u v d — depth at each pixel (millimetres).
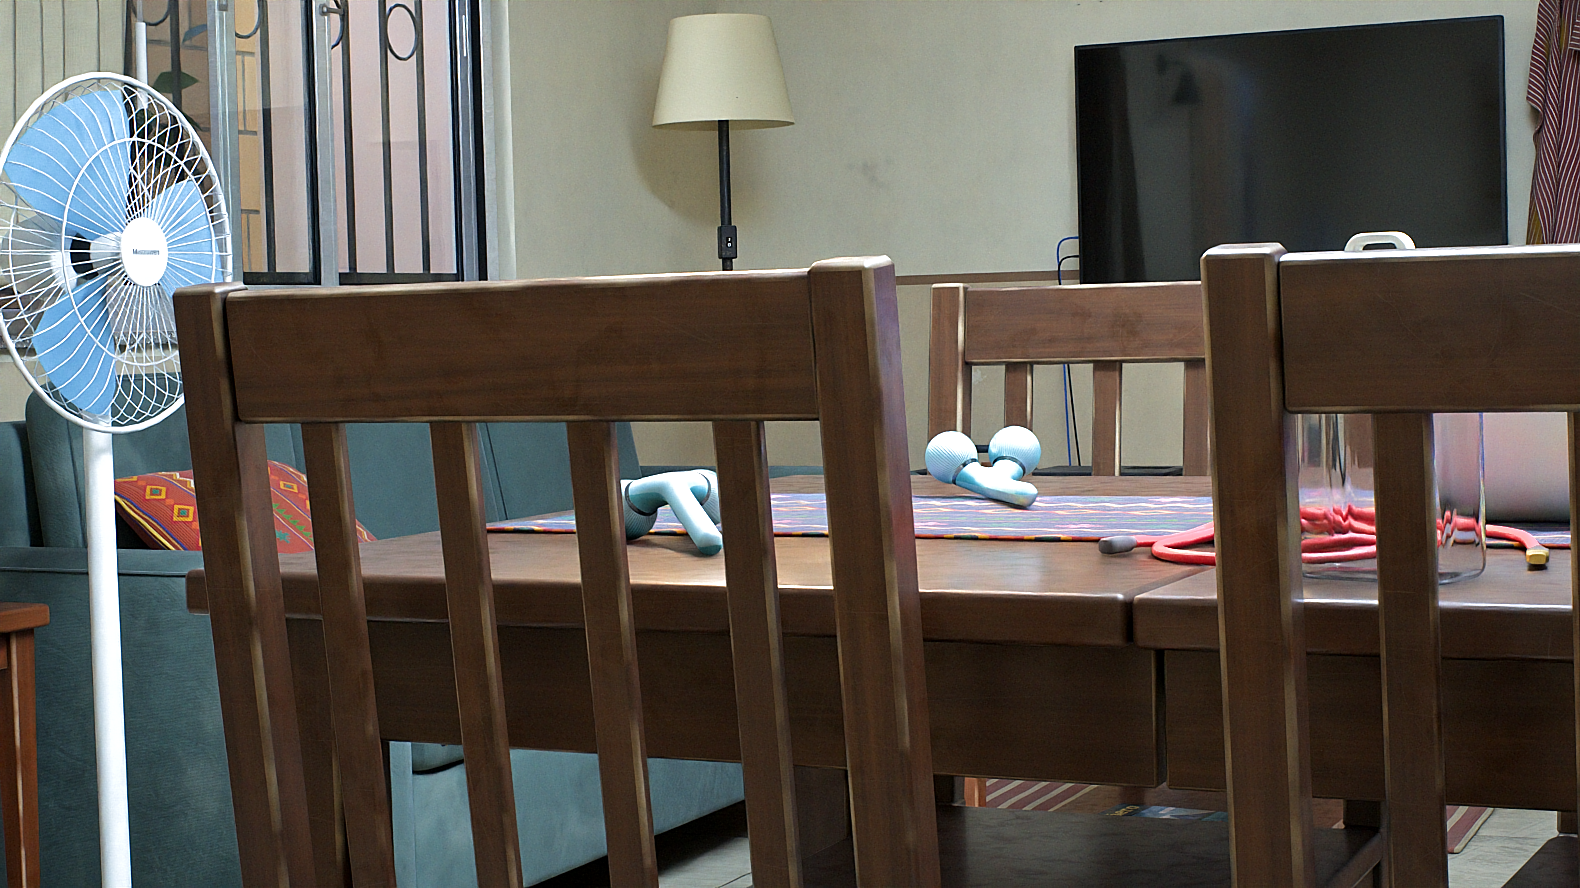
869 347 1136
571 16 5165
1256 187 5123
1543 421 1498
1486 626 1162
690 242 5630
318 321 1288
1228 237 5154
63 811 3280
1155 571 1346
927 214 5542
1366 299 1072
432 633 1485
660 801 3795
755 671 1204
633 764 1247
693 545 1578
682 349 1188
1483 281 1049
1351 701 1242
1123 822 2132
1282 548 1102
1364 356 1076
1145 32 5299
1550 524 1538
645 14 5448
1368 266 1069
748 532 1193
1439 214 4960
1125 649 1294
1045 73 5403
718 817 4439
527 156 5009
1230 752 1127
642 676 1422
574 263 5172
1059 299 2233
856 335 1137
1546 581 1244
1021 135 5435
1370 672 1237
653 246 5475
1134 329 2201
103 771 2886
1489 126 4908
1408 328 1066
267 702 1346
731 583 1202
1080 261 5300
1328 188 5057
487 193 4947
